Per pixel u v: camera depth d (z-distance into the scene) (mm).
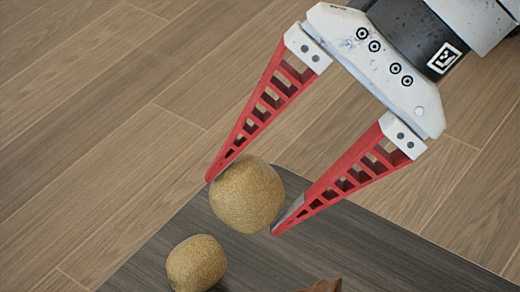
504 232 1594
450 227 1610
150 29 2143
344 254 646
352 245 653
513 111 1850
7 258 1602
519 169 1716
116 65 2038
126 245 1615
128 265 648
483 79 1936
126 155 1801
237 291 625
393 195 1680
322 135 1819
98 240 1627
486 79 1936
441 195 1673
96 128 1870
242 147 482
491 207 1643
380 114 1861
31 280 1560
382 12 441
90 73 2019
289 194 696
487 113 1848
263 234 665
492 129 1809
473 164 1733
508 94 1893
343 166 485
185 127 1859
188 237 666
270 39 2087
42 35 2149
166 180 1740
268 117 474
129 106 1921
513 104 1867
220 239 663
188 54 2056
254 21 2148
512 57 1993
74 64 2049
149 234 1633
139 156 1797
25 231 1652
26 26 2184
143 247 661
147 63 2038
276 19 2150
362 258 643
